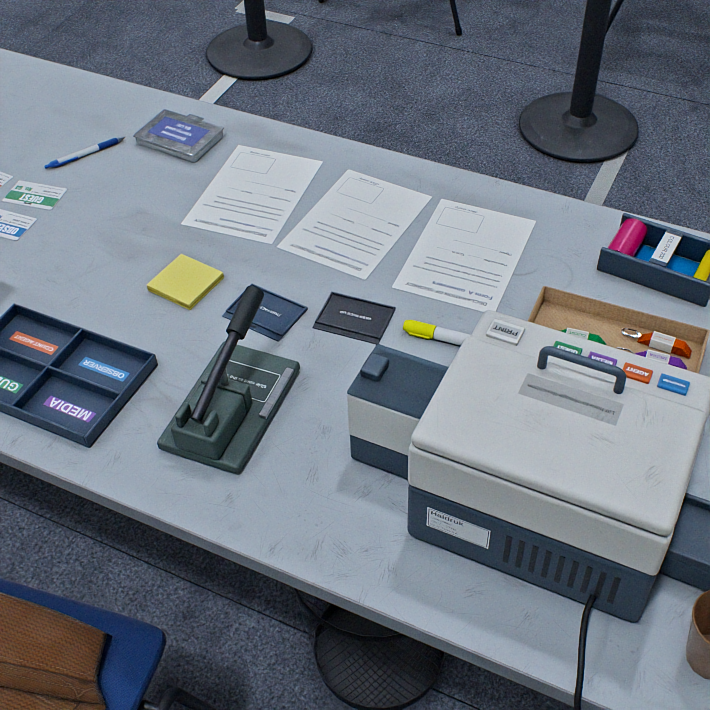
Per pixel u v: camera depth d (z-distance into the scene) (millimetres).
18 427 1207
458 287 1355
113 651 1280
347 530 1095
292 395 1231
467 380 996
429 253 1404
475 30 3222
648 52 3104
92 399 1229
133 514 1132
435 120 2880
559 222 1445
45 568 1893
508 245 1412
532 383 991
